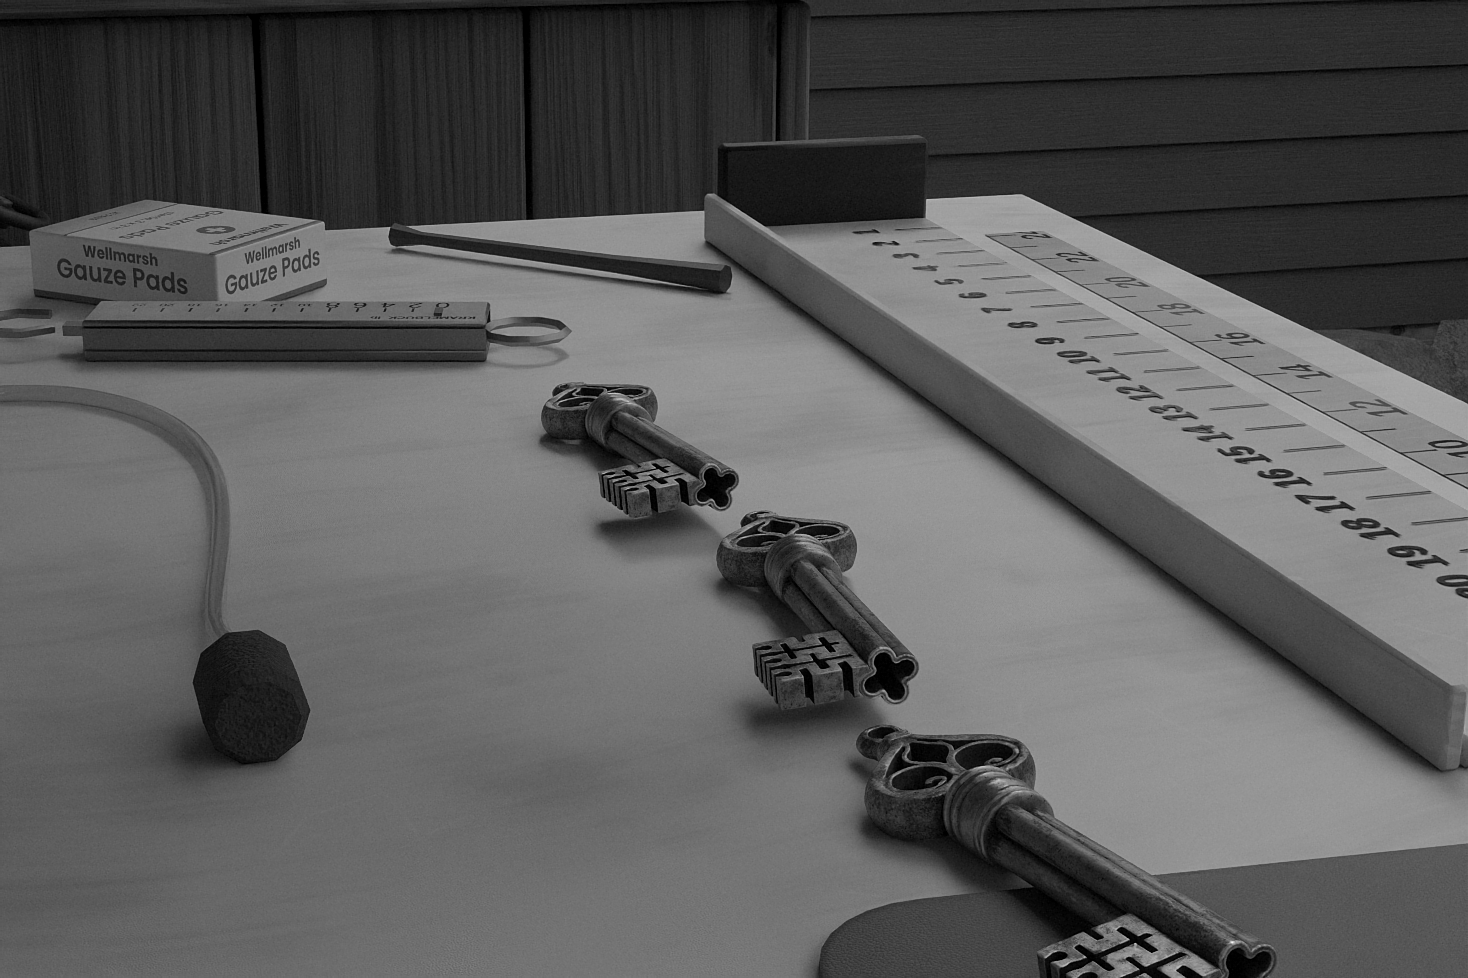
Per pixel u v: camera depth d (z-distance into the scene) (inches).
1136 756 23.14
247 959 19.28
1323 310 170.16
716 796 22.21
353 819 21.68
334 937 19.63
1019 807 20.50
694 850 21.17
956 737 22.20
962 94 157.57
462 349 36.36
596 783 22.44
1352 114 166.24
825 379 35.73
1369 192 168.36
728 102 56.75
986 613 26.70
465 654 25.41
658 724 23.74
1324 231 168.40
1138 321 39.24
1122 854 21.18
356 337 36.25
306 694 24.36
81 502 30.00
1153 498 28.05
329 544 28.63
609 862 20.94
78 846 21.12
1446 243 171.48
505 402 34.40
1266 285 168.40
